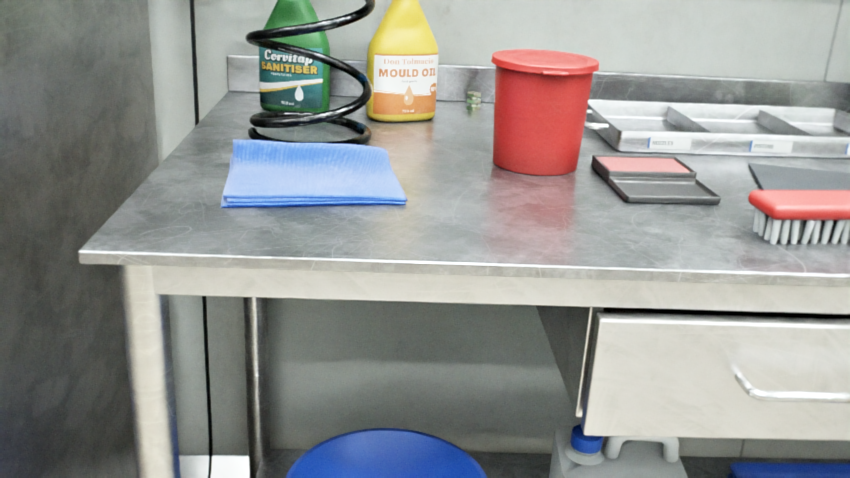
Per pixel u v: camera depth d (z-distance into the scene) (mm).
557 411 1665
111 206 1131
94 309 1077
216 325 1563
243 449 1666
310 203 849
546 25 1387
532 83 954
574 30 1392
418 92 1207
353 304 1559
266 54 1201
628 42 1403
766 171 1054
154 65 1384
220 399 1622
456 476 1240
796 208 801
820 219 810
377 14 1369
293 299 1550
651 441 1268
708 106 1312
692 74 1427
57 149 938
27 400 880
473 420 1664
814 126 1326
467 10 1373
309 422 1649
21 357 862
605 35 1397
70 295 992
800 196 830
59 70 936
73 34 974
